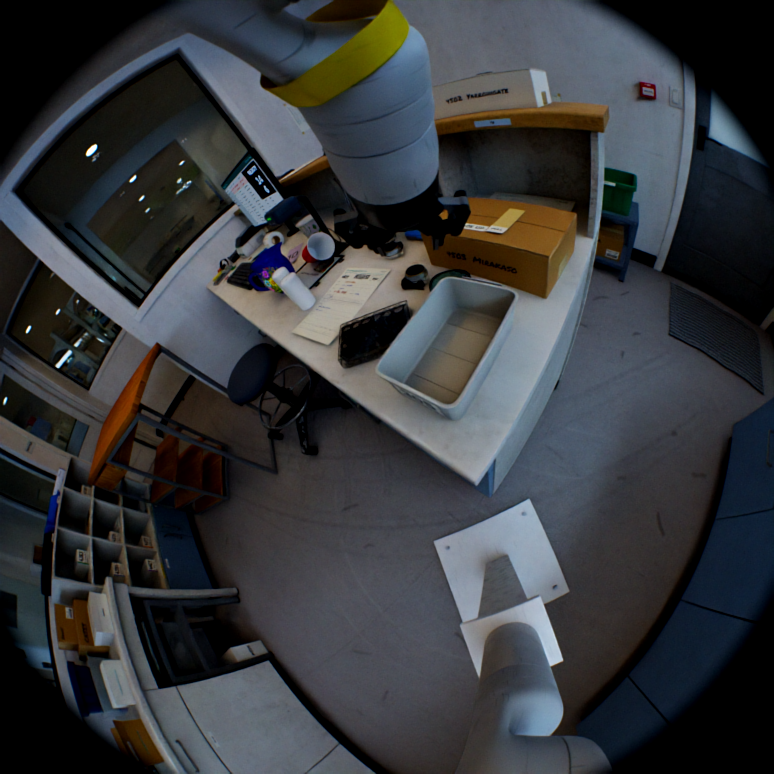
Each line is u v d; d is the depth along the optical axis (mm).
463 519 983
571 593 628
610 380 945
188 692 356
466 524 967
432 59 733
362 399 366
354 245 262
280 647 914
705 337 690
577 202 376
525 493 923
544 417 1034
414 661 711
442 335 358
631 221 771
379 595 939
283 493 1426
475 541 905
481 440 269
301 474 1440
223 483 1695
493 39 437
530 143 329
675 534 496
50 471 808
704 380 646
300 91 51
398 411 332
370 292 485
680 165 381
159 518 1304
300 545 1213
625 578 541
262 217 912
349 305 494
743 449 322
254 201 812
